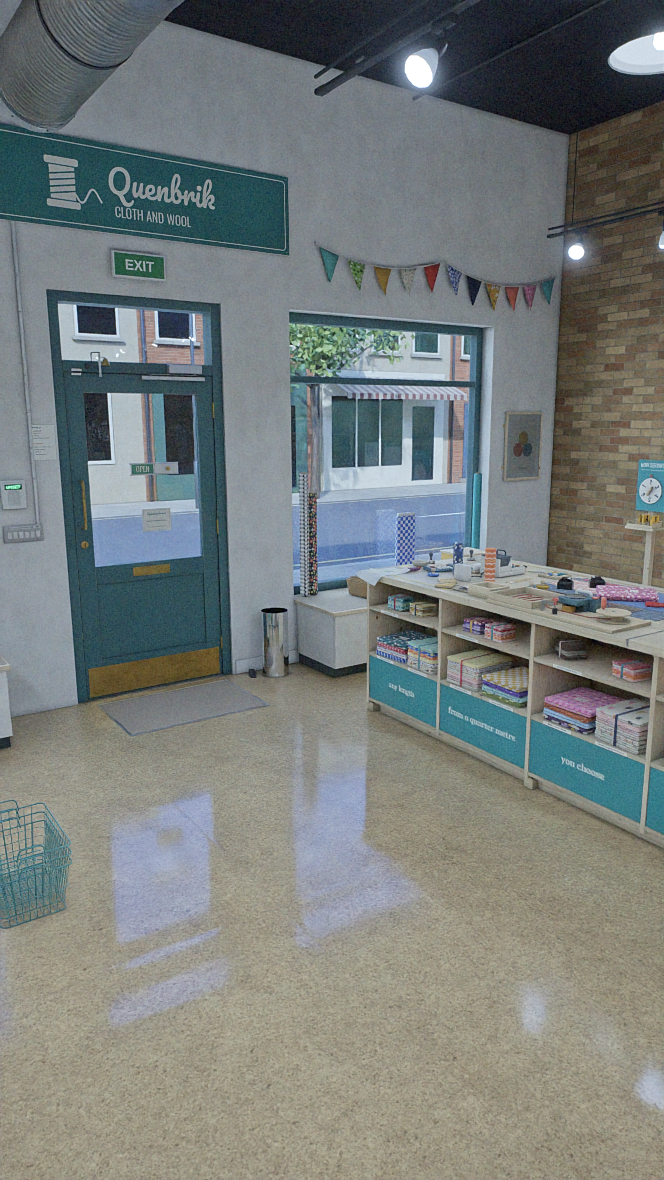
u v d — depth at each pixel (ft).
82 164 15.614
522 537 24.361
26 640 16.659
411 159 19.828
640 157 20.864
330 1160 6.709
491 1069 7.640
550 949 9.363
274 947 9.414
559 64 18.098
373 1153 6.772
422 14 15.844
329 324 19.838
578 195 22.561
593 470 23.270
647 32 10.034
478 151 20.922
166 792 13.346
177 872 10.983
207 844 11.705
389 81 18.964
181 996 8.621
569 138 22.579
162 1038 8.037
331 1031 8.120
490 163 21.208
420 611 15.480
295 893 10.485
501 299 22.242
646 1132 6.964
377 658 16.527
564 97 19.950
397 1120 7.089
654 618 12.348
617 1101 7.280
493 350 22.405
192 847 11.624
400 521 21.628
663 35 10.420
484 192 21.265
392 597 16.114
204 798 13.129
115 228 16.161
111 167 15.919
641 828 11.568
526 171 21.941
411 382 21.571
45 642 16.884
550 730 12.810
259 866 11.123
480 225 21.383
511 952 9.312
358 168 19.053
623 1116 7.124
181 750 15.043
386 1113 7.160
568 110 20.789
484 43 17.073
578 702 12.645
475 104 20.366
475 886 10.629
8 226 15.140
